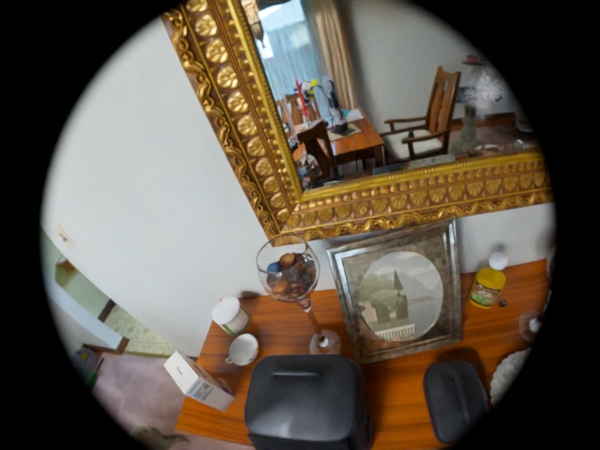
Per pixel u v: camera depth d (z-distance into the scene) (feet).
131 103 1.492
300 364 1.571
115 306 7.667
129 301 3.562
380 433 1.546
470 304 2.054
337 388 1.389
